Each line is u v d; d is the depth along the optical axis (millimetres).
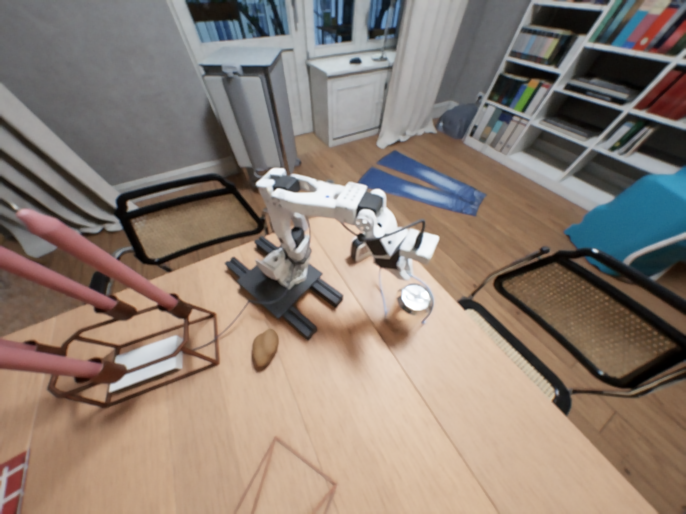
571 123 1802
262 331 465
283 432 365
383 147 2410
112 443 355
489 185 2008
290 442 357
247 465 340
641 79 1576
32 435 361
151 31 1270
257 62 1270
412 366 426
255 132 1456
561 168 2030
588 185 1875
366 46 2238
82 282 1379
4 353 204
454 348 446
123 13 1182
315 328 442
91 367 276
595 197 1778
